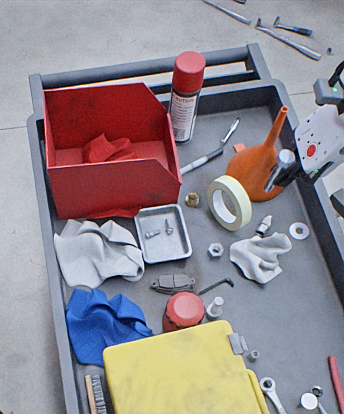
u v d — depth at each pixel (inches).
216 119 43.57
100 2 93.02
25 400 65.68
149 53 88.14
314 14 91.19
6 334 69.10
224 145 42.53
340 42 88.56
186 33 89.82
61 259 37.29
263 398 33.15
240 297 37.34
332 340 36.01
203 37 89.41
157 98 41.30
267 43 88.68
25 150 80.67
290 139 40.62
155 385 30.30
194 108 38.86
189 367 30.70
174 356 30.97
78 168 33.97
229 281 37.58
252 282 37.78
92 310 35.76
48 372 67.04
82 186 35.96
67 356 33.22
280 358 35.57
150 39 89.39
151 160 33.98
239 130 43.10
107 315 35.04
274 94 42.15
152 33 89.93
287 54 87.66
